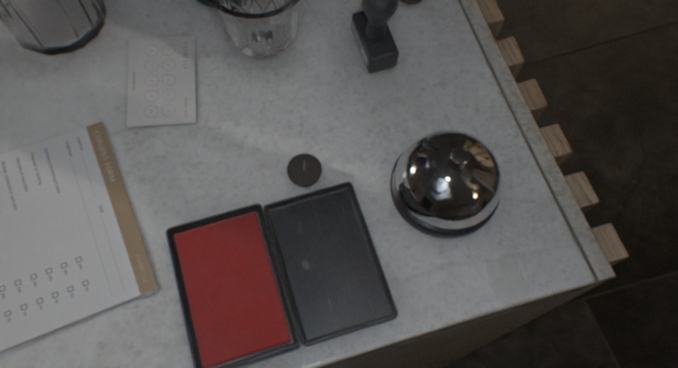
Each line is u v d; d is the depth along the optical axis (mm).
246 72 509
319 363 419
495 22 534
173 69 507
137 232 452
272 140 485
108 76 506
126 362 419
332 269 441
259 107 496
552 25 1629
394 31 526
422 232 451
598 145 1494
